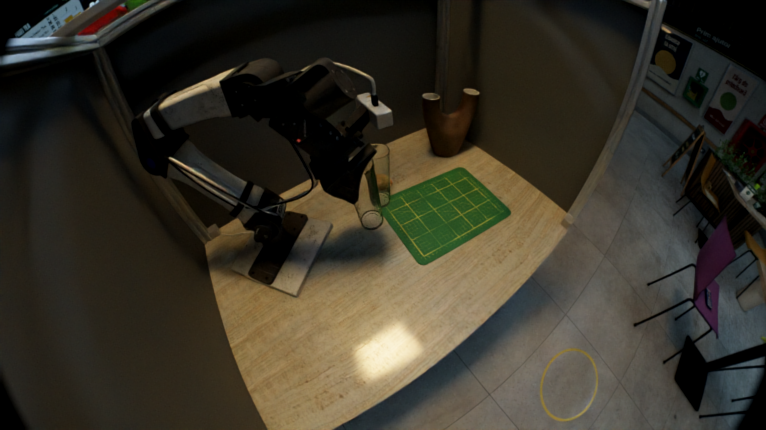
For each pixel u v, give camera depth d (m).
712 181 1.034
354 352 0.434
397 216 0.632
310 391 0.385
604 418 0.619
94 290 0.138
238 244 0.608
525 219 0.603
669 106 2.166
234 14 0.332
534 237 0.566
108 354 0.117
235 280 0.540
